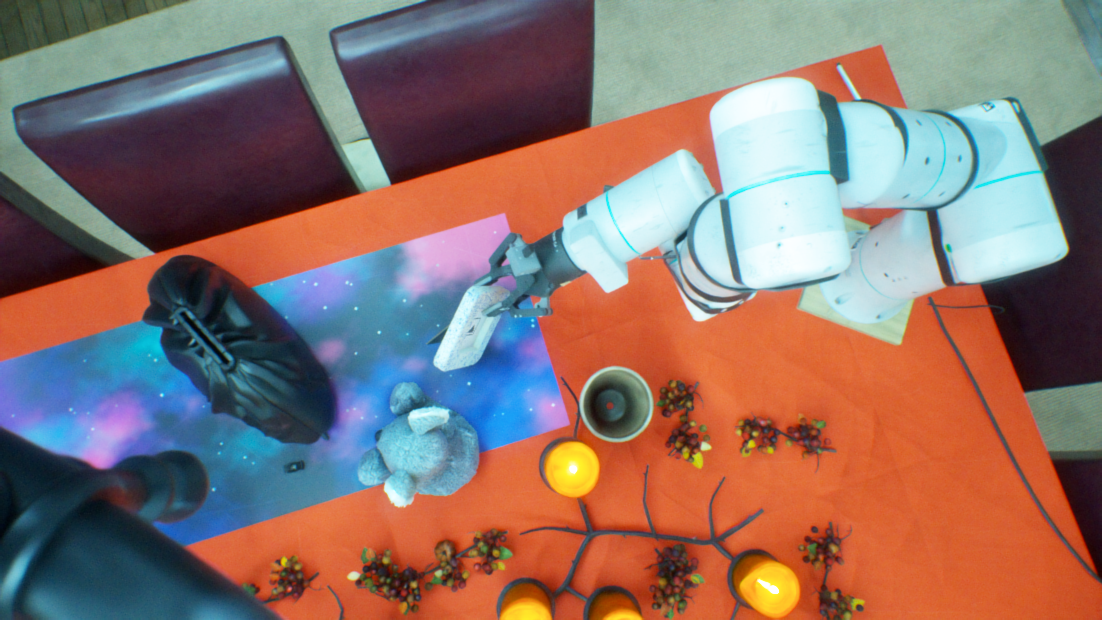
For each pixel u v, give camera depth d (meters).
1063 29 2.228
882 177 0.738
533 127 1.409
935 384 1.290
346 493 1.245
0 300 1.287
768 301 1.308
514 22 1.168
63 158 1.154
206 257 1.304
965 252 0.920
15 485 0.184
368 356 1.281
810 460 1.266
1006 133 0.895
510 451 1.261
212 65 1.124
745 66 2.194
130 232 1.366
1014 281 1.399
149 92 1.117
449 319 1.294
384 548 1.233
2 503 0.177
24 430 1.253
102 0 2.201
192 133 1.179
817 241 0.671
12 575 0.175
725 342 1.296
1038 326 1.378
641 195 0.994
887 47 2.210
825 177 0.684
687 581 1.210
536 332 1.292
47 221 1.314
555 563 1.233
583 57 1.287
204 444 1.254
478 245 1.315
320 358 1.280
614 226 1.011
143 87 1.117
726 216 0.735
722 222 0.750
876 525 1.251
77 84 2.153
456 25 1.148
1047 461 1.270
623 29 2.206
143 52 2.171
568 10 1.182
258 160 1.273
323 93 2.160
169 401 1.264
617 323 1.298
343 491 1.245
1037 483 1.264
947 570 1.241
